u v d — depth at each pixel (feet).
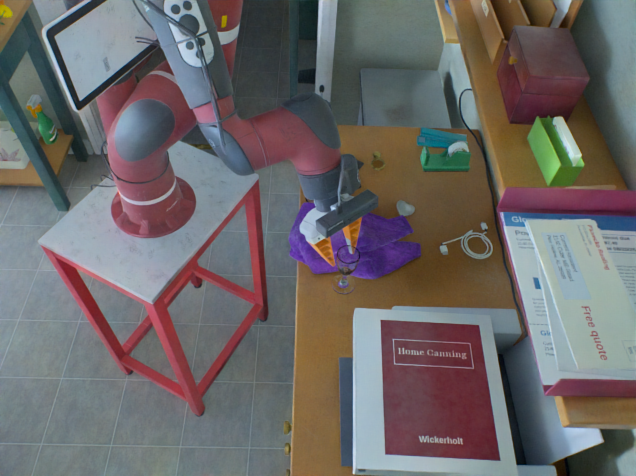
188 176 4.615
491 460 2.839
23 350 6.356
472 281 4.221
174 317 6.691
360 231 4.331
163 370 6.268
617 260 2.534
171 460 5.670
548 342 2.261
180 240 4.201
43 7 6.416
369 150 5.076
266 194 7.979
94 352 6.373
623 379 2.172
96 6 2.930
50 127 7.499
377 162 4.983
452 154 4.903
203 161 4.730
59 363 6.274
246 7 11.061
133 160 3.547
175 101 3.383
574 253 2.533
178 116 3.414
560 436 3.013
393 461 2.819
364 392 3.040
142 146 3.429
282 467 5.667
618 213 2.719
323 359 3.779
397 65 7.078
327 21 6.533
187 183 4.522
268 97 9.339
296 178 8.197
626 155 2.893
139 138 3.379
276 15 10.919
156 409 5.990
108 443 5.751
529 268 2.488
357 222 3.404
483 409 3.004
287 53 10.142
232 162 2.788
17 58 6.274
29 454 5.656
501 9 3.653
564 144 2.791
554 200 2.661
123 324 6.608
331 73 7.121
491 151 3.009
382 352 3.192
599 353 2.223
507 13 3.546
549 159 2.803
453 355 3.196
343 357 3.675
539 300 2.384
